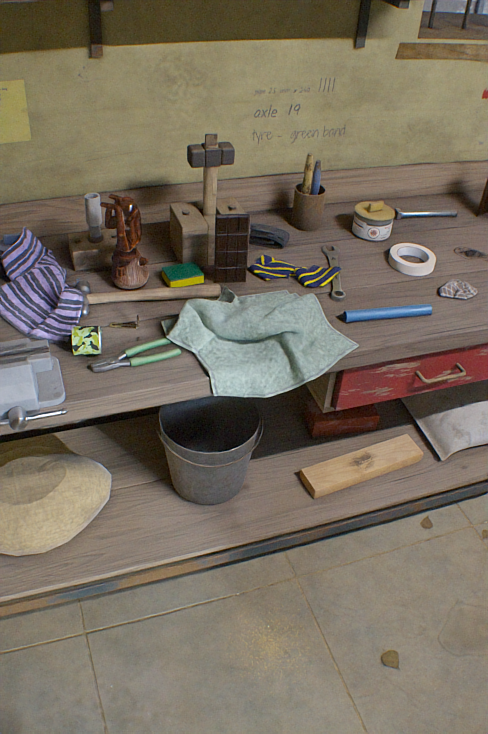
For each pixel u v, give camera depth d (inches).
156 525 70.65
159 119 60.42
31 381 42.46
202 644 69.05
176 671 66.61
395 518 82.98
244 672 66.98
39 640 68.00
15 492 66.03
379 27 61.03
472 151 74.40
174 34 55.65
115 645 68.29
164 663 67.18
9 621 69.32
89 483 68.47
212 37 56.88
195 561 68.53
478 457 80.72
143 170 63.29
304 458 79.07
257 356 51.32
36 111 56.15
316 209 65.38
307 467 76.05
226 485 70.84
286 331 50.85
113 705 63.46
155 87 58.28
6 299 54.76
